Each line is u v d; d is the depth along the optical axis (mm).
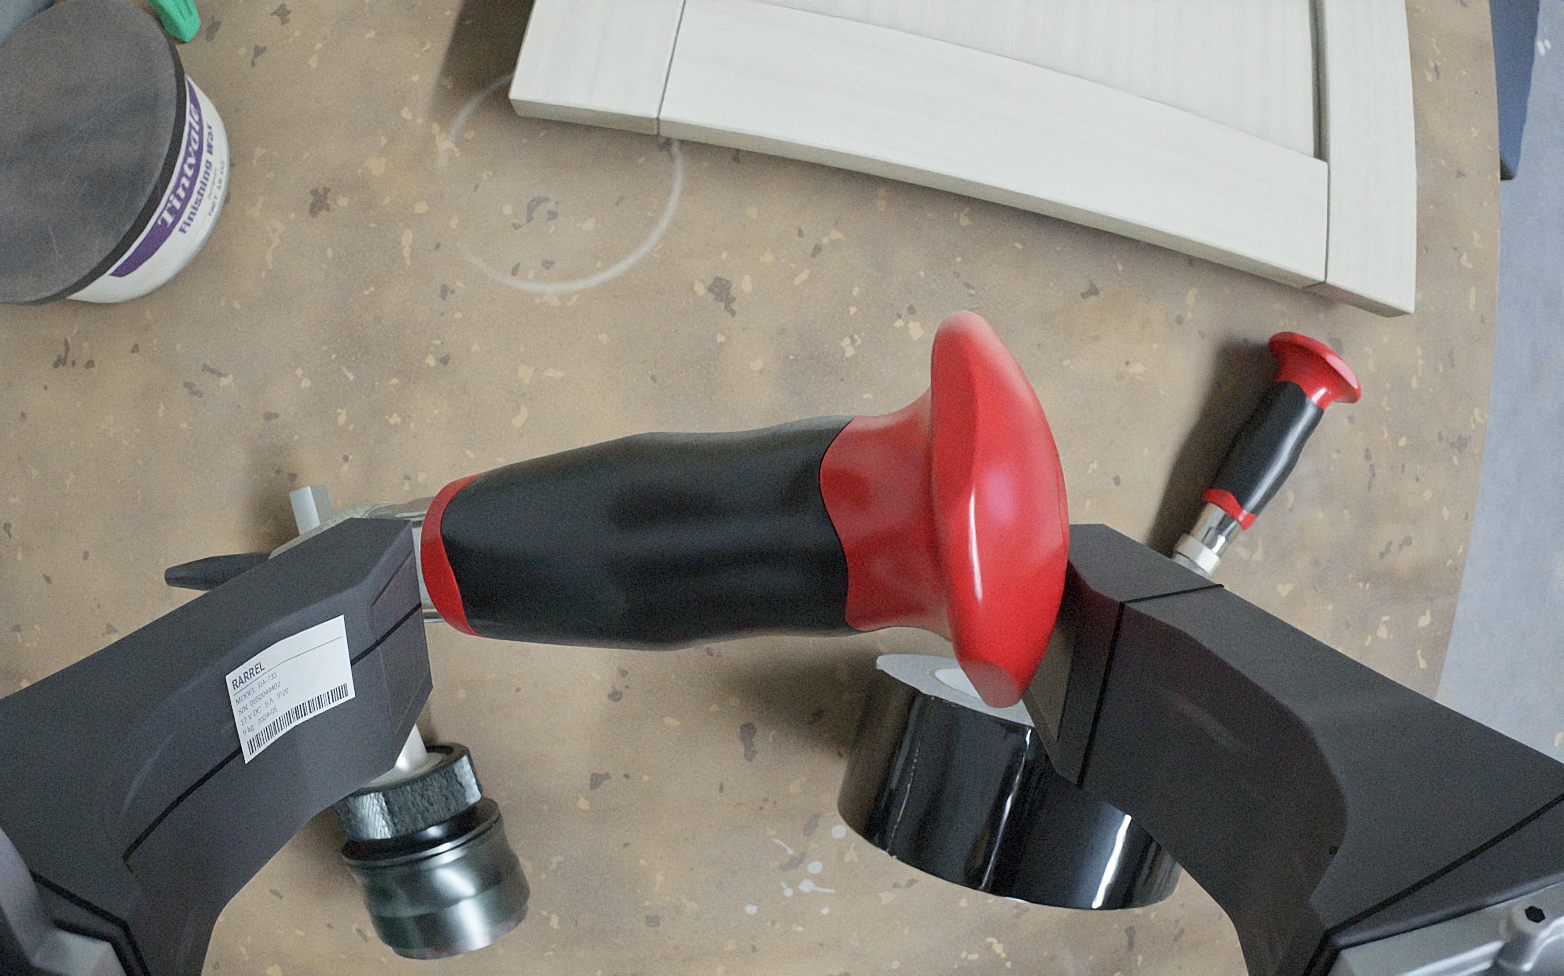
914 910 353
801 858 350
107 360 331
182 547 334
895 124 314
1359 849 60
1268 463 334
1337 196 326
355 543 116
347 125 338
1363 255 327
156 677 82
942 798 253
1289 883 74
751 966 349
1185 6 328
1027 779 243
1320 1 330
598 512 113
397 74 339
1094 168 319
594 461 118
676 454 115
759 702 349
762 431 114
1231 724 89
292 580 105
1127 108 320
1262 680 86
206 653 87
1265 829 82
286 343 337
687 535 109
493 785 342
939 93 315
